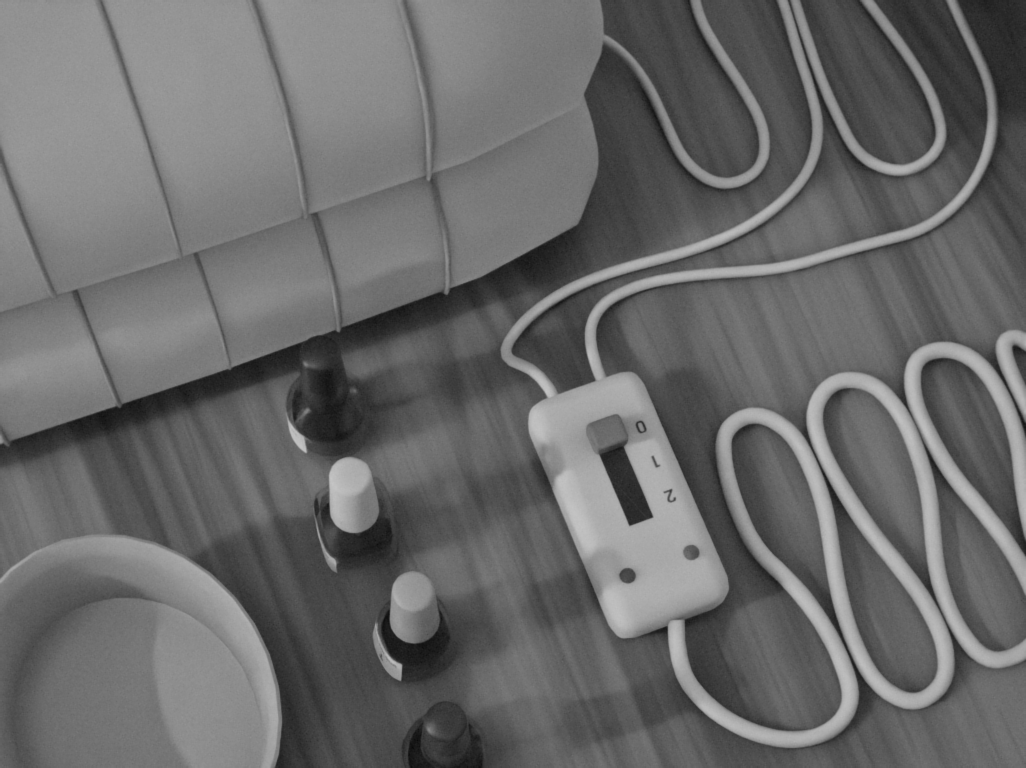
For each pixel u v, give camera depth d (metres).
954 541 0.814
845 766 0.791
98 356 0.756
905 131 0.859
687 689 0.789
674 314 0.837
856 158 0.856
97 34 0.645
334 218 0.751
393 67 0.663
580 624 0.803
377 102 0.669
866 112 0.861
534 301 0.837
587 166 0.798
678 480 0.795
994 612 0.807
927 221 0.844
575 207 0.807
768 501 0.817
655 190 0.851
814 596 0.808
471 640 0.801
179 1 0.649
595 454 0.796
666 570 0.784
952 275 0.843
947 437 0.825
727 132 0.858
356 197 0.718
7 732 0.777
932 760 0.792
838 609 0.801
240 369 0.828
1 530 0.810
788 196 0.846
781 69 0.866
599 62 0.865
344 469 0.739
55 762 0.784
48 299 0.739
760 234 0.846
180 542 0.809
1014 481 0.818
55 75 0.644
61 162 0.650
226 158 0.665
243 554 0.809
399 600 0.727
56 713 0.788
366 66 0.660
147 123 0.651
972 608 0.807
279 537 0.811
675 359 0.832
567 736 0.792
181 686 0.792
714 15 0.872
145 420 0.822
